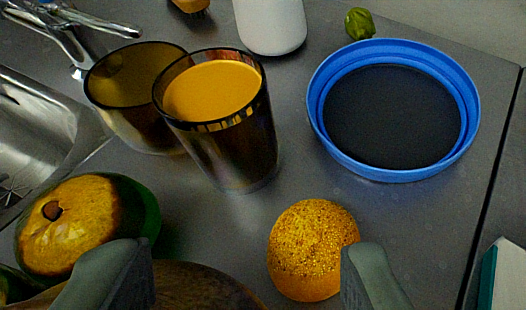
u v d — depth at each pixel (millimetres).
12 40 404
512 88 434
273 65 419
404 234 305
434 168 314
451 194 334
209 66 272
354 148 352
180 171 322
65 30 338
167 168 323
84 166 317
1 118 473
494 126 392
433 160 353
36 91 361
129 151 330
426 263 292
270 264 260
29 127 451
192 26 449
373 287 91
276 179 326
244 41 410
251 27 387
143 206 248
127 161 324
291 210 280
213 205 305
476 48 496
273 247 263
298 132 362
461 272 290
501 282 256
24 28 418
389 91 404
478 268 293
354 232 279
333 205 289
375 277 94
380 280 94
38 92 360
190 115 241
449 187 338
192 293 175
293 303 264
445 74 421
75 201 224
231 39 441
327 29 472
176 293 172
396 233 305
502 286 255
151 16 454
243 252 283
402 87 410
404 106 390
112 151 328
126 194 242
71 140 411
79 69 375
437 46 471
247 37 401
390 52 432
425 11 488
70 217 217
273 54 415
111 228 226
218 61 275
